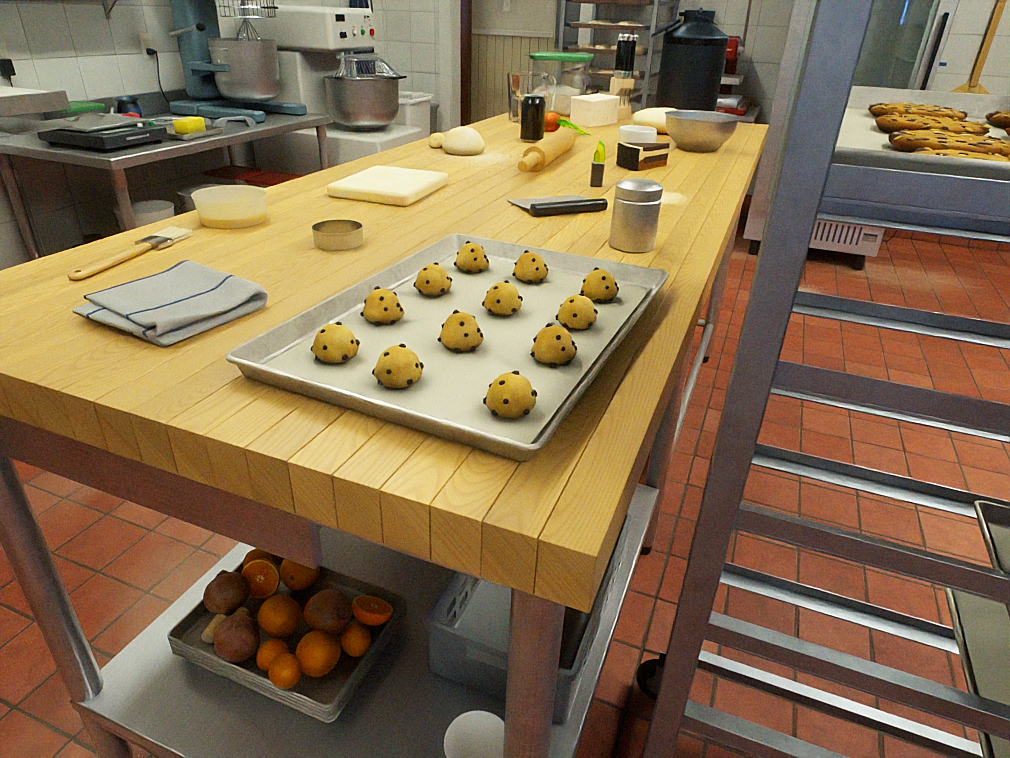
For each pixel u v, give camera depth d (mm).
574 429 581
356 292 790
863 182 367
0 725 1252
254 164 4027
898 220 804
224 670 1066
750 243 3860
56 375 634
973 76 3725
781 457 1004
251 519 689
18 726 1252
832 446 2159
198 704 1057
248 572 1193
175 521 1752
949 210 358
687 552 1713
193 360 669
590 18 4364
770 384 414
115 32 3043
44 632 975
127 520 1751
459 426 533
